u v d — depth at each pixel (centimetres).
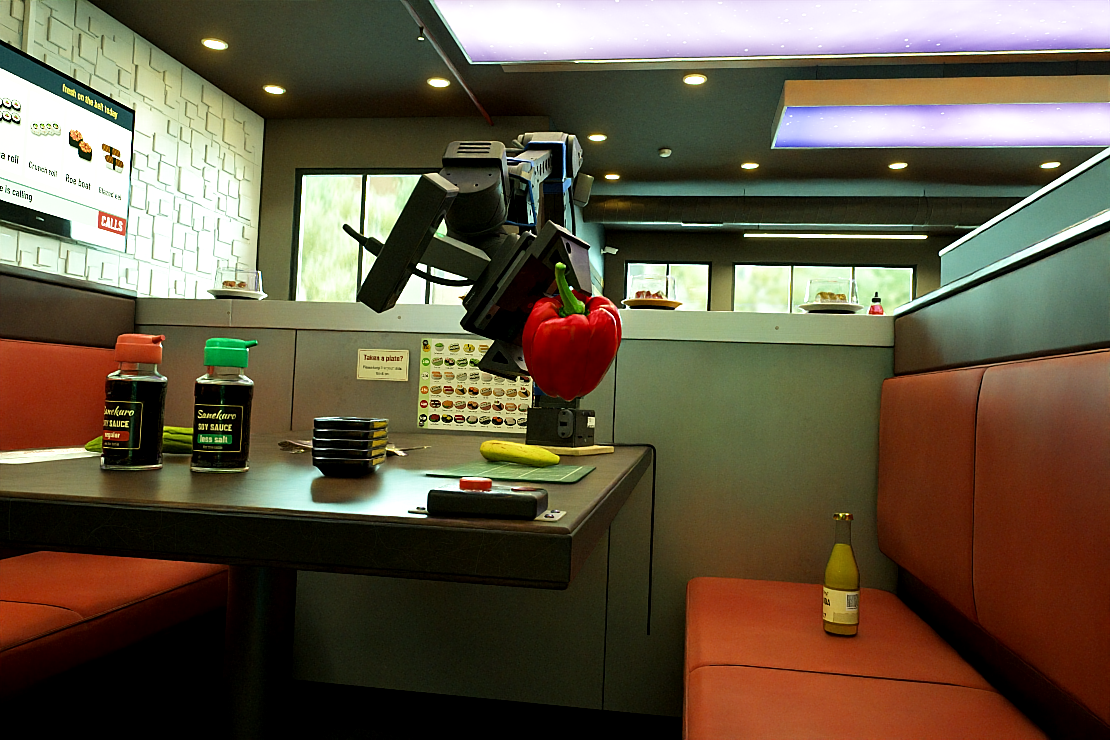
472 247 76.6
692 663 127.6
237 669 94.4
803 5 390.9
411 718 207.2
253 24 504.6
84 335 198.3
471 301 76.6
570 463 126.7
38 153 434.6
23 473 83.9
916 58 510.1
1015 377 108.4
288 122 678.2
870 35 419.2
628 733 199.0
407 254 69.9
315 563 65.9
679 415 195.9
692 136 681.2
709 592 171.2
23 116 424.1
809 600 166.1
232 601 95.3
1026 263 115.5
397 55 542.1
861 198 812.5
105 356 201.3
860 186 811.5
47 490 72.0
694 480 194.7
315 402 209.7
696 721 103.3
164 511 68.0
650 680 194.1
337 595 206.5
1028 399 102.9
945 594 134.5
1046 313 106.9
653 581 195.1
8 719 133.0
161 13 494.7
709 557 193.4
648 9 401.3
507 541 63.6
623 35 430.9
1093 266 94.8
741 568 192.2
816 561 189.7
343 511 66.8
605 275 1079.3
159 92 547.1
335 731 206.5
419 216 68.9
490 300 75.6
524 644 198.9
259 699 94.4
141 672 165.4
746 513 192.6
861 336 189.4
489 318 76.2
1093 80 493.4
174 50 548.9
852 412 190.1
